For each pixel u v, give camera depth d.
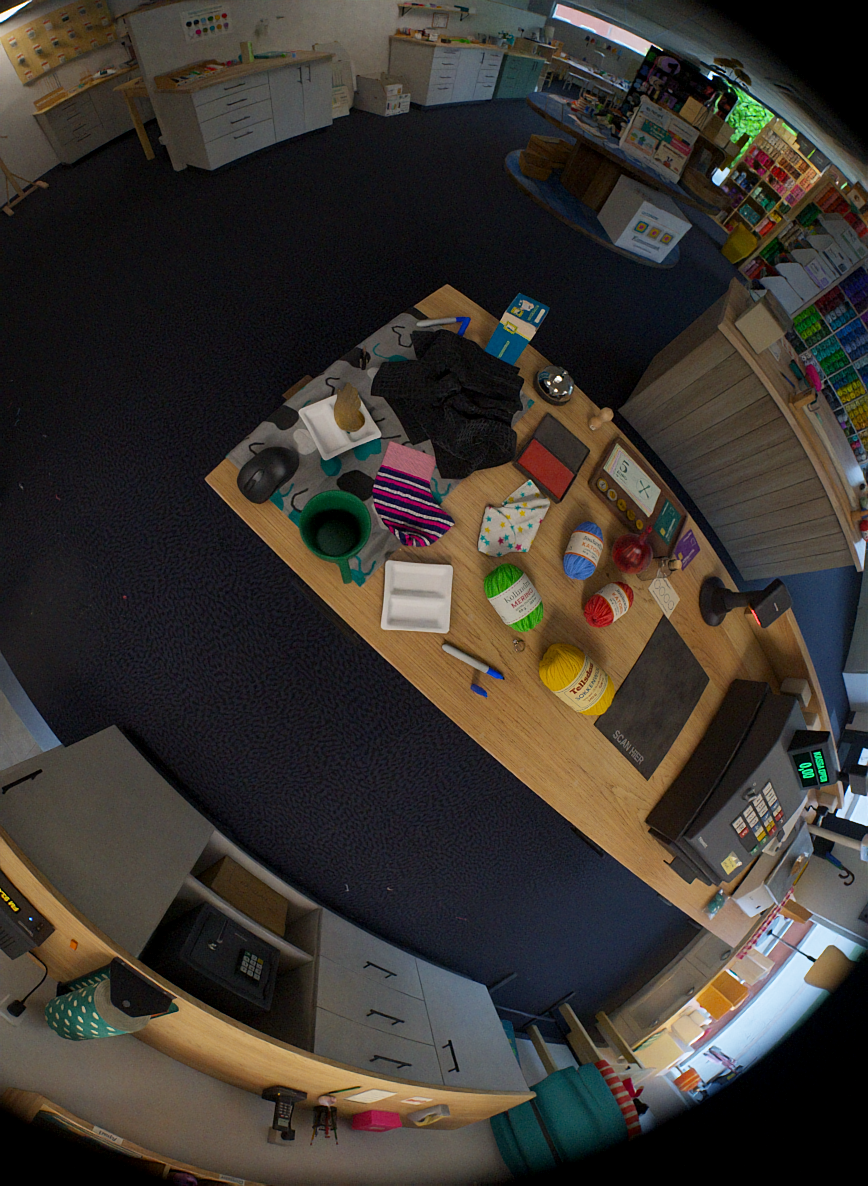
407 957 1.084
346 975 0.823
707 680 0.548
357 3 0.987
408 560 0.587
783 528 1.077
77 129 1.741
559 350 1.700
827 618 1.460
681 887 0.459
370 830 1.332
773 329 0.665
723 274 2.011
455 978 1.042
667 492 0.601
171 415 1.612
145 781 1.163
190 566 1.503
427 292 1.742
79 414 1.619
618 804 0.514
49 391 1.647
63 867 0.583
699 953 0.884
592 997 1.024
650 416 1.467
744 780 0.365
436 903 1.258
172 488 1.555
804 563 1.025
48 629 1.447
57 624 1.452
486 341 0.656
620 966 1.077
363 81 1.886
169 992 0.434
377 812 1.347
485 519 0.586
